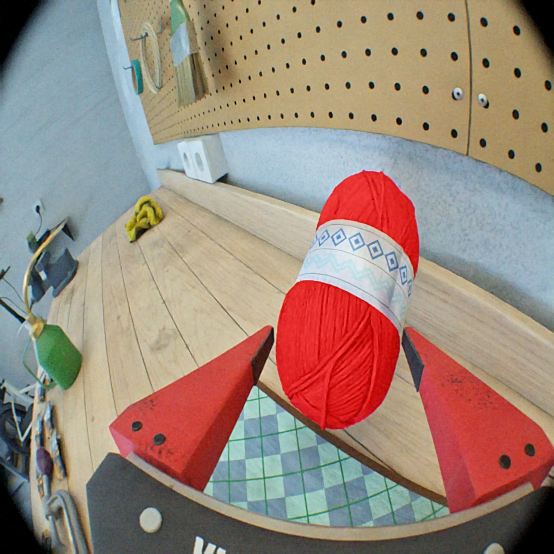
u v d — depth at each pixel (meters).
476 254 0.170
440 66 0.107
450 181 0.165
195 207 0.606
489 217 0.144
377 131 0.180
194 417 0.068
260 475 0.167
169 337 0.306
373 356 0.105
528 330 0.108
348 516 0.129
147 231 0.603
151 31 0.288
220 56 0.274
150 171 1.266
